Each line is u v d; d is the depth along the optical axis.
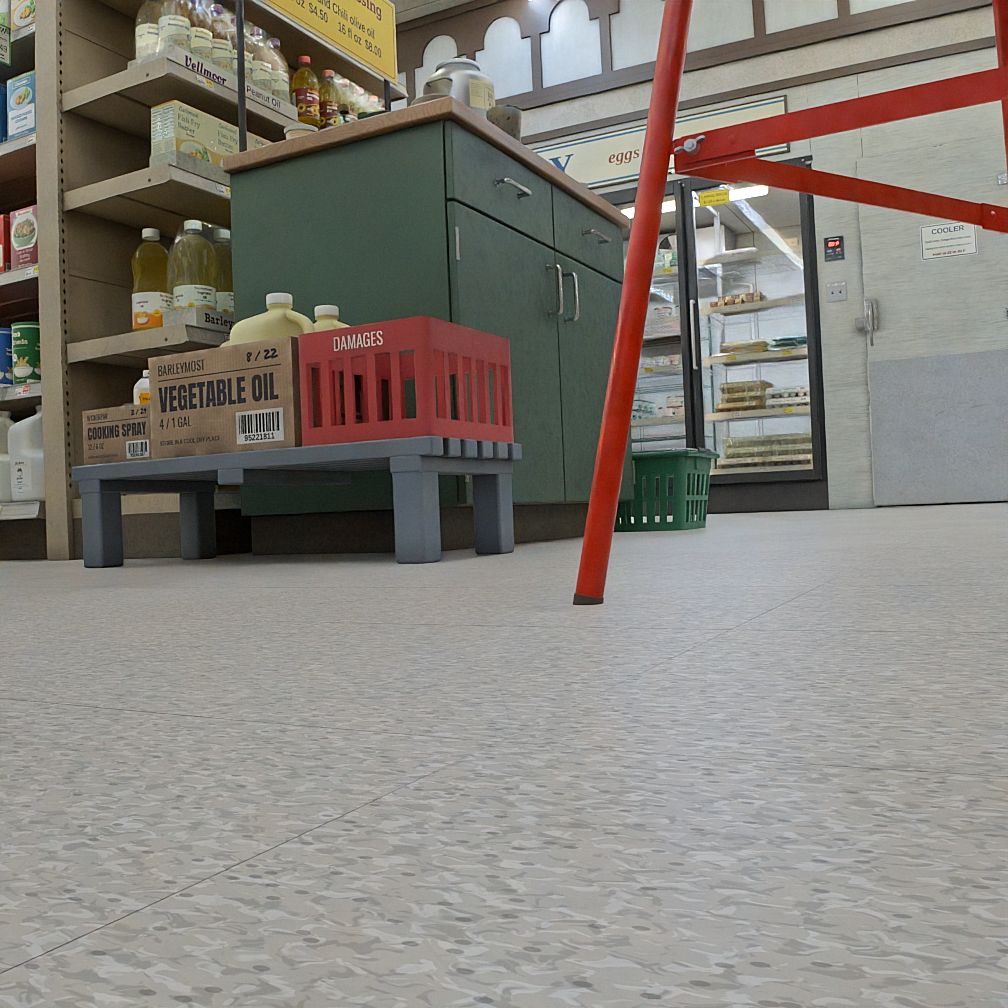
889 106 0.721
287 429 1.706
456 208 1.986
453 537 2.085
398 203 2.038
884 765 0.287
